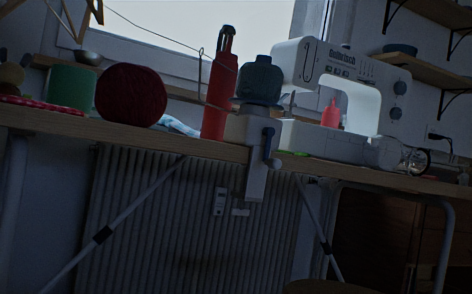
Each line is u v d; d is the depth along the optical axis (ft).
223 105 2.662
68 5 4.369
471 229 5.386
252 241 5.144
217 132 2.658
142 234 4.493
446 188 3.159
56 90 2.793
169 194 4.624
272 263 5.309
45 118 1.848
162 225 4.588
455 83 6.592
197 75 5.094
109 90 2.170
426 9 6.505
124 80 2.166
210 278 4.916
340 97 6.160
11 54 4.157
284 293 2.951
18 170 2.077
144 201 4.502
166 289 4.672
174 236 4.664
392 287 5.043
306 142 3.299
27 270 4.387
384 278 5.162
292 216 5.396
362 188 4.628
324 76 3.589
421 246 4.945
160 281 4.632
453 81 6.492
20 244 4.337
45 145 4.373
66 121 1.889
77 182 4.550
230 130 2.445
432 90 7.060
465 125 7.553
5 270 2.085
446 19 6.740
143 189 4.456
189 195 4.706
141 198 3.174
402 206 5.094
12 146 2.125
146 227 4.507
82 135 1.925
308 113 6.005
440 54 7.087
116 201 4.336
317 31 6.797
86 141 4.557
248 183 2.309
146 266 4.543
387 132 3.860
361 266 5.498
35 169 4.348
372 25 6.322
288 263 5.433
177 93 4.469
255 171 2.323
